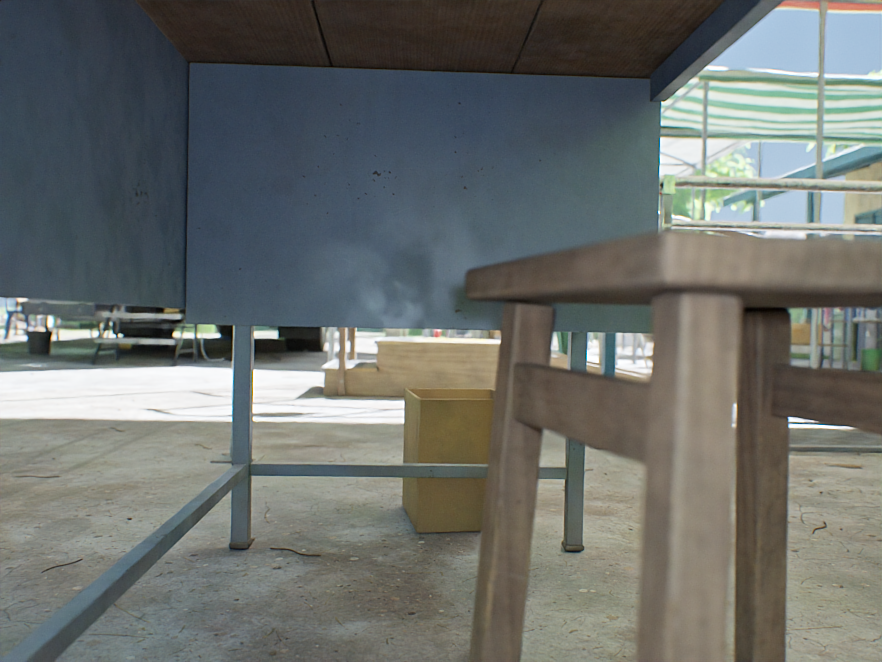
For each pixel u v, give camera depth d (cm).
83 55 67.8
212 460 224.5
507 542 58.1
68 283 65.8
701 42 83.1
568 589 124.1
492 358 429.7
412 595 119.9
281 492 188.3
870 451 261.4
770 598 64.3
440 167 101.1
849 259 34.9
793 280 34.3
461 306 101.5
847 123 805.8
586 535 156.0
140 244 83.2
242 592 119.6
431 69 101.0
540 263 46.0
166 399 391.6
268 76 99.9
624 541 152.3
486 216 101.4
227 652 98.1
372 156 100.6
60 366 617.8
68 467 213.6
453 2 79.6
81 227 68.1
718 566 35.5
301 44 92.7
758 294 38.5
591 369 432.4
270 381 514.3
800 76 643.4
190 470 212.8
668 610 35.1
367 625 107.8
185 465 219.8
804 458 253.6
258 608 113.2
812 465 241.0
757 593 64.1
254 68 99.8
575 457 143.9
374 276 100.9
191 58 98.6
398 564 134.9
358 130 100.5
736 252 33.5
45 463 218.7
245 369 140.9
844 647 103.7
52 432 275.7
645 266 34.2
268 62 99.5
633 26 85.0
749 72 640.4
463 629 107.1
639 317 102.6
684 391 35.5
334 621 108.9
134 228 81.3
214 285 99.9
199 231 99.7
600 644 103.0
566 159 101.8
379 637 103.8
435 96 100.9
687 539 35.1
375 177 100.7
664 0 78.1
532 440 58.0
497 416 58.9
